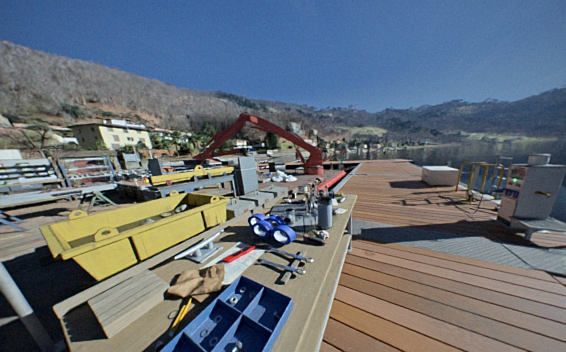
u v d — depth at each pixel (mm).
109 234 1111
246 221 1078
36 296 1297
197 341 385
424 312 1014
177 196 2315
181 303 492
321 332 773
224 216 2010
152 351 372
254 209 1211
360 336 902
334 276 1096
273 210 1210
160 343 376
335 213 1091
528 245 1602
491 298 1083
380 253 1612
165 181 2676
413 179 5165
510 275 1260
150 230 1341
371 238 1881
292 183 5564
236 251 743
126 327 429
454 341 856
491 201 2870
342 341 883
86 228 1589
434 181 4191
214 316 443
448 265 1399
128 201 4249
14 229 2732
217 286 521
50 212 3618
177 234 1531
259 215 945
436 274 1308
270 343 356
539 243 1633
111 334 406
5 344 956
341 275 1350
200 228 1735
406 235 1902
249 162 4262
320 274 579
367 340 882
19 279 1505
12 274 1580
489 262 1409
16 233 2561
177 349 370
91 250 1062
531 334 870
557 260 1384
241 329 406
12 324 1076
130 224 1824
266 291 501
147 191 2580
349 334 915
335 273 1123
